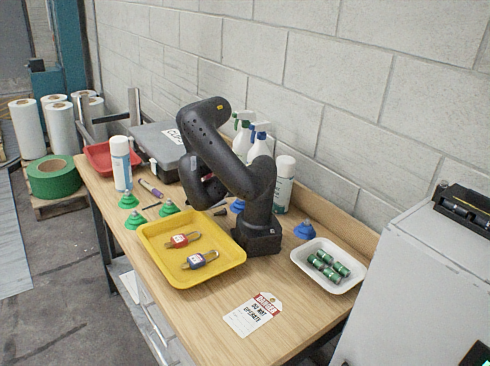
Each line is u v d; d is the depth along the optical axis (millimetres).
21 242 2071
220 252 975
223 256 961
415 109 826
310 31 1037
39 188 2285
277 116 1266
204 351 701
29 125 2667
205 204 965
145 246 919
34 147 2768
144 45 2116
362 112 960
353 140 1012
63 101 2771
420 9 745
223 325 764
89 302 1761
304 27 1049
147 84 2228
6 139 3246
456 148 764
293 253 954
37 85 3127
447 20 704
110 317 1694
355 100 969
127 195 1131
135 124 2102
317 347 1023
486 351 450
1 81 4616
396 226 561
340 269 915
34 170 2318
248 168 810
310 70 1077
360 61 919
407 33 788
